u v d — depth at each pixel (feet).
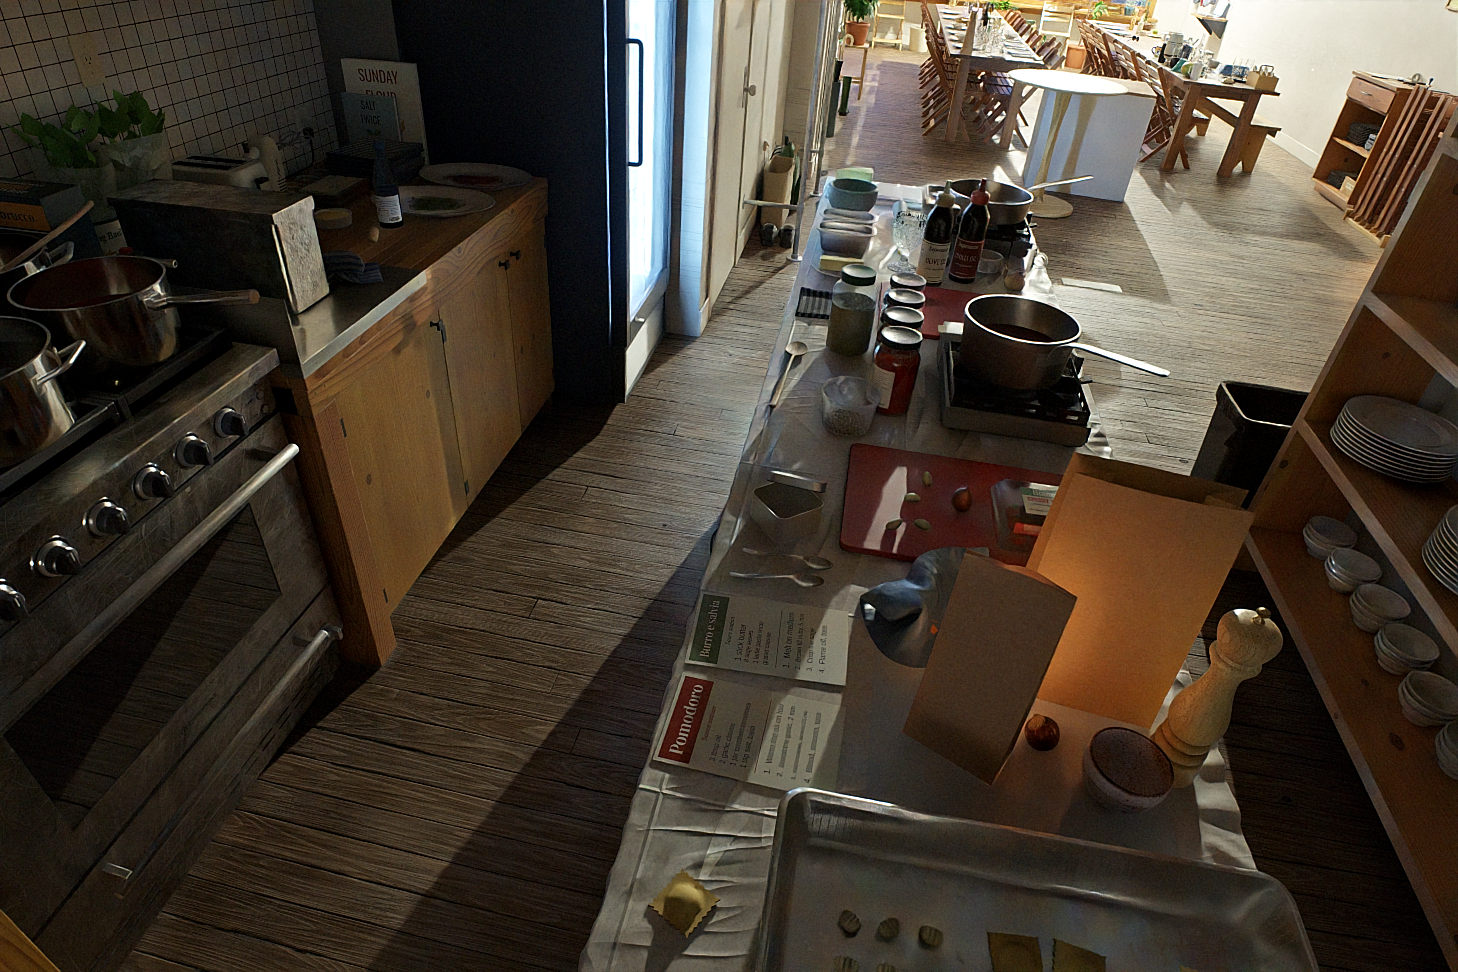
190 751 5.228
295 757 6.429
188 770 5.233
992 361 5.022
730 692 3.447
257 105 8.120
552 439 10.315
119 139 6.633
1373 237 19.670
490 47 8.525
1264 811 6.533
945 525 4.398
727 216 13.809
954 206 7.370
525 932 5.466
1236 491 2.967
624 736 6.802
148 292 4.592
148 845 4.962
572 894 5.699
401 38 8.780
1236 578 8.908
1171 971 2.600
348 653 7.198
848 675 3.570
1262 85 22.055
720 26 10.806
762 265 15.520
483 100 8.860
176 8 6.942
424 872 5.753
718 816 2.987
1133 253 17.527
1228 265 17.354
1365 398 7.536
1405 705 6.527
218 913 5.408
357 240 7.303
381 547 6.973
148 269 4.958
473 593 8.040
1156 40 30.359
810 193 19.424
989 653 2.945
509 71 8.633
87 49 6.178
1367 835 6.387
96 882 4.583
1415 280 6.983
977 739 3.107
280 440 5.667
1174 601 3.110
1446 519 5.903
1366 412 7.376
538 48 8.445
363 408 6.363
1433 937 5.715
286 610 6.035
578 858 5.917
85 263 4.874
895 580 4.082
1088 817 3.060
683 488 9.646
